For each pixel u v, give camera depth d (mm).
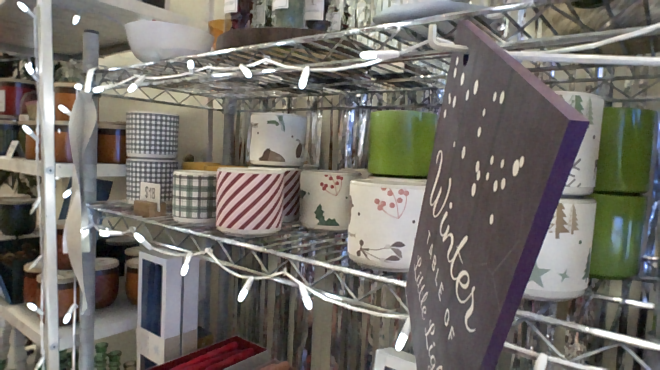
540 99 149
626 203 424
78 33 1165
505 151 176
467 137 230
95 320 914
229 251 1066
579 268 353
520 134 163
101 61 1554
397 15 395
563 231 346
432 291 280
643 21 375
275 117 671
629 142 418
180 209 619
